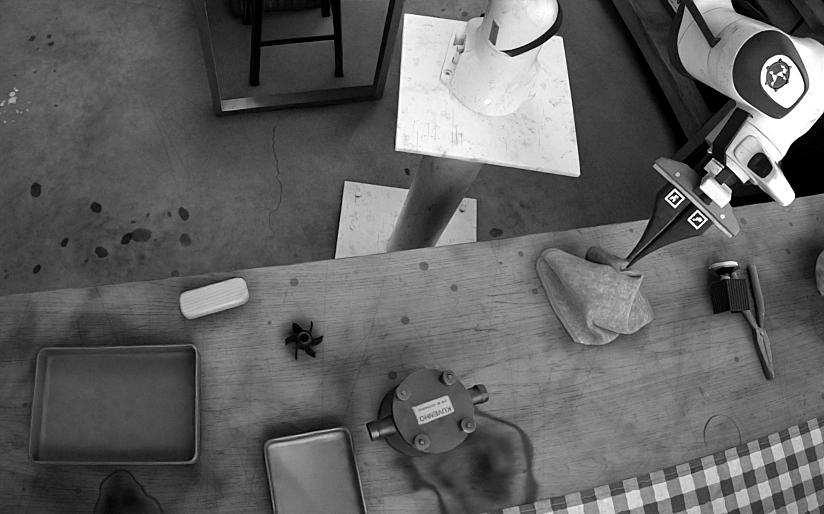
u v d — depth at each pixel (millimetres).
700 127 1665
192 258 1773
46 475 672
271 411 704
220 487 664
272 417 701
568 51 2129
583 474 652
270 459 674
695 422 670
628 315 692
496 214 1813
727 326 727
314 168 1908
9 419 703
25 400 715
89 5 2304
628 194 1833
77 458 678
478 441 678
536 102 999
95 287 785
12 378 728
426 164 1245
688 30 598
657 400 687
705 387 690
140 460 676
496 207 1824
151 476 671
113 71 2129
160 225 1827
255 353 738
